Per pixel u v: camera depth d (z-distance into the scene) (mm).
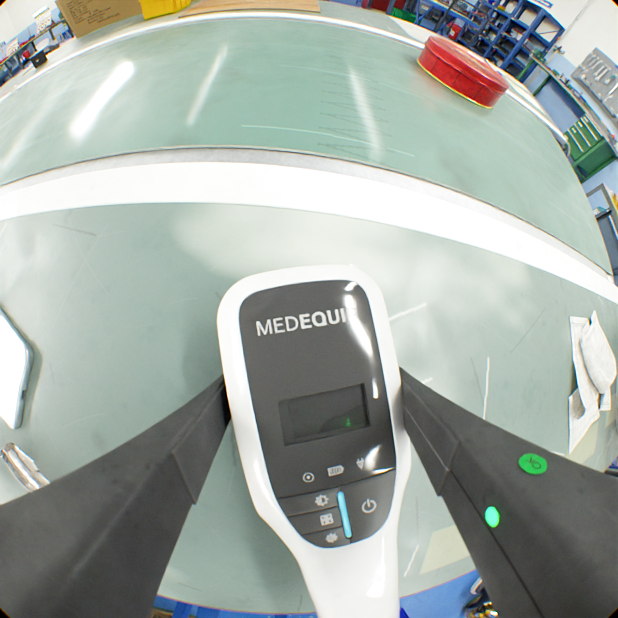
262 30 249
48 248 127
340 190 168
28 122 157
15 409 89
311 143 183
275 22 267
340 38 266
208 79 195
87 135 161
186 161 168
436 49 223
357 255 158
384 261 160
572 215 250
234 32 241
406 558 113
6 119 153
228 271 144
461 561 114
